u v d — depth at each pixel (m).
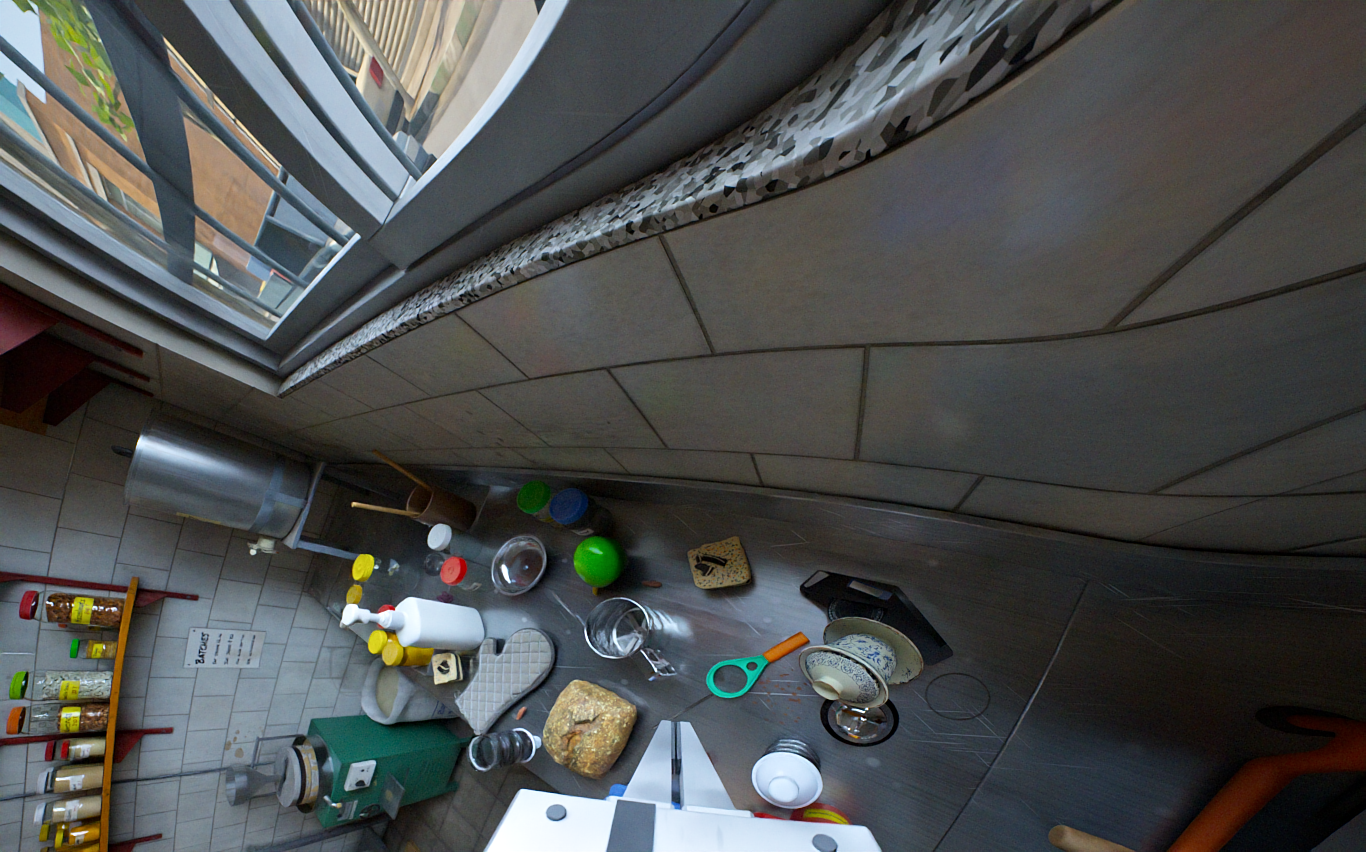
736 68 0.115
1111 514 0.224
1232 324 0.117
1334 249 0.102
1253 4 0.080
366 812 1.561
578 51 0.125
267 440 1.178
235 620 1.340
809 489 0.395
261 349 0.560
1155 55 0.084
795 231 0.134
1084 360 0.139
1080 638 0.304
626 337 0.248
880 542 0.422
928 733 0.371
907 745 0.381
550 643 0.675
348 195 0.211
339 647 1.718
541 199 0.184
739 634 0.507
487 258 0.233
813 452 0.319
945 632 0.374
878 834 0.381
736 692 0.491
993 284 0.126
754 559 0.507
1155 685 0.269
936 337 0.159
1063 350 0.139
